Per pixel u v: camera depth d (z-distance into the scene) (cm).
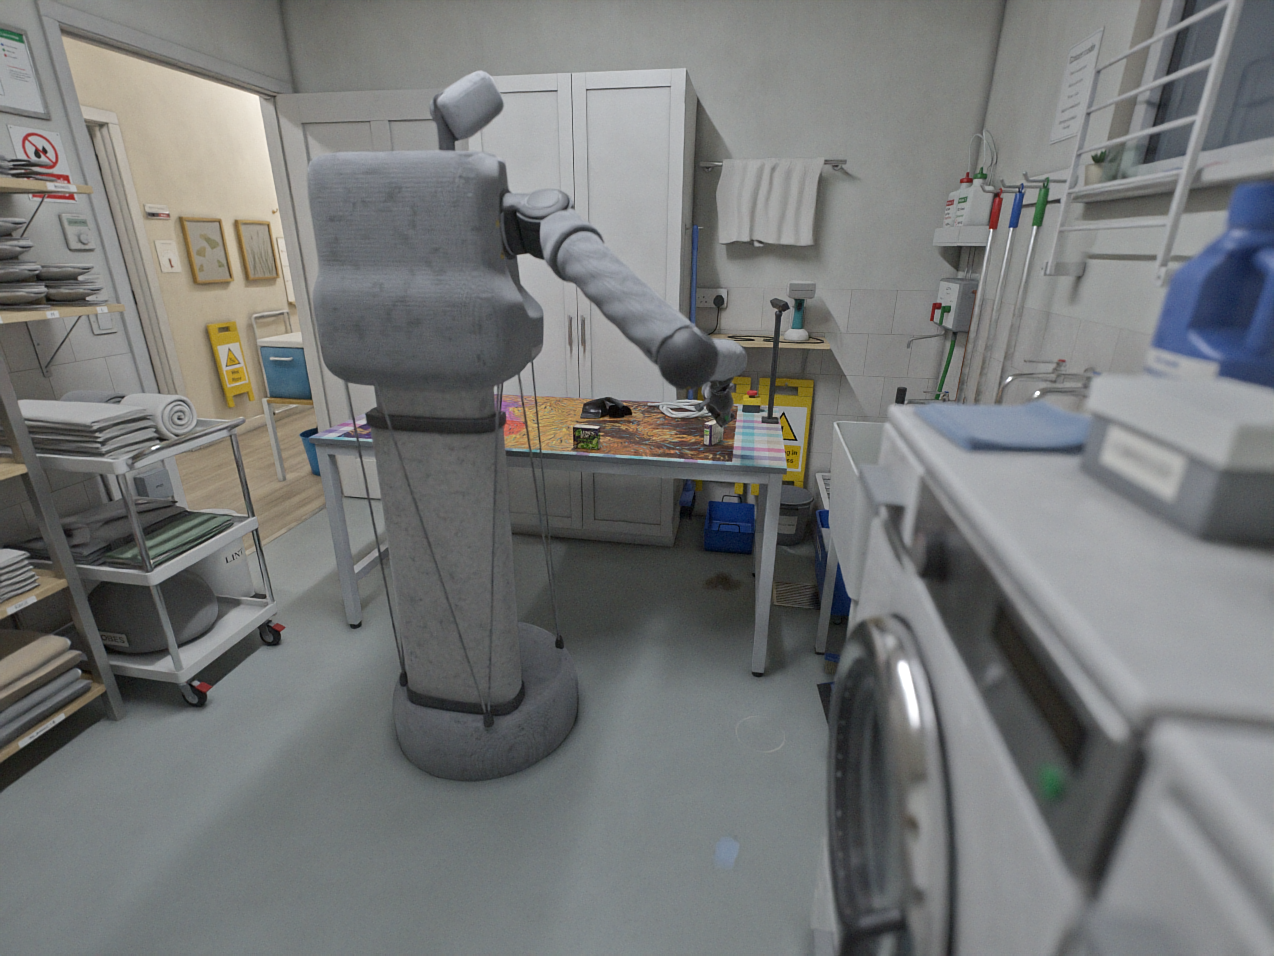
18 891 140.1
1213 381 60.7
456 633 160.7
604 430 219.1
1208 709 31.9
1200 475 49.6
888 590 86.3
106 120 363.6
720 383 166.4
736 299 296.5
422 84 288.9
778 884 142.6
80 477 214.7
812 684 208.0
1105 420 61.8
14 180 164.5
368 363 131.9
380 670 213.5
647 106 235.0
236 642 207.8
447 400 140.4
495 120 246.3
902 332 288.3
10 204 189.1
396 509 151.4
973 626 53.9
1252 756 28.7
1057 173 185.2
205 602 207.0
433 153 118.0
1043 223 196.0
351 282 127.2
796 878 144.0
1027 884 42.9
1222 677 34.0
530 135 245.9
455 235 121.3
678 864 147.1
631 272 128.9
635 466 192.7
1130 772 33.6
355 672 212.4
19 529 197.5
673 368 115.4
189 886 141.4
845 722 94.1
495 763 168.6
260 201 482.0
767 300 294.2
